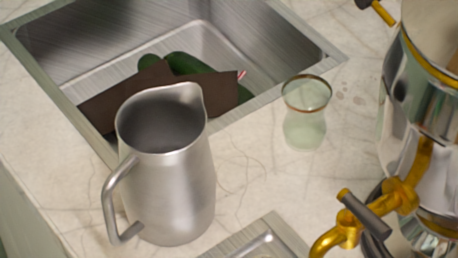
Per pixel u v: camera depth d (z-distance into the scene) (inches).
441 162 32.73
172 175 38.38
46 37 54.17
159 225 40.53
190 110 40.33
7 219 61.74
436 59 30.53
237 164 45.32
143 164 38.06
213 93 53.21
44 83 49.18
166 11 59.11
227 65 58.49
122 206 43.70
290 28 52.50
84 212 43.49
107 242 42.32
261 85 57.25
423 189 34.42
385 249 40.58
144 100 40.03
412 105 32.36
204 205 40.67
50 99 48.50
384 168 36.16
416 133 32.73
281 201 43.74
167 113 41.04
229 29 59.06
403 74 32.49
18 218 57.67
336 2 53.36
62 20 54.12
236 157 45.62
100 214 43.40
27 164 45.53
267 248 42.53
